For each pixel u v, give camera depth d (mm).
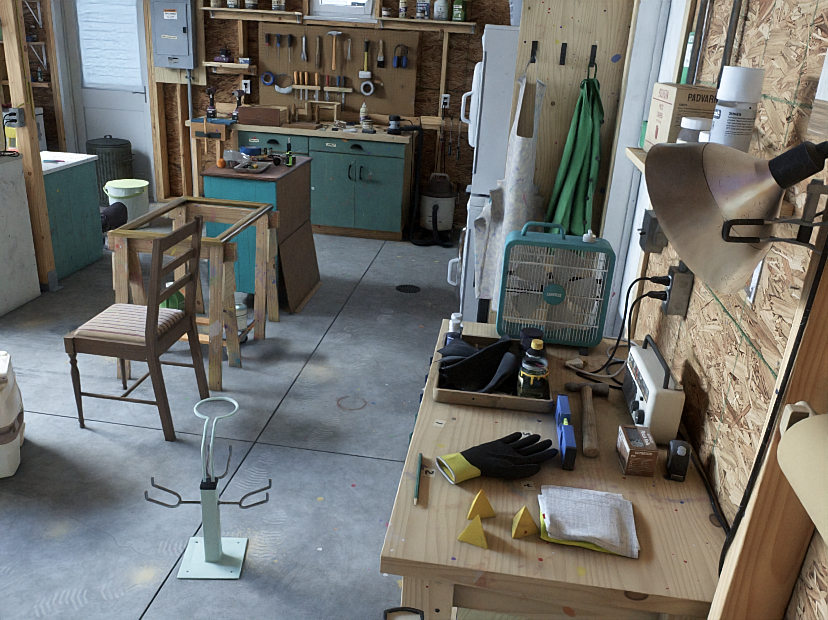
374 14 6073
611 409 1643
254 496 2703
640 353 1616
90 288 4638
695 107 1405
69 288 4616
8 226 4109
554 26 2957
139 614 2129
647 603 1100
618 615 1206
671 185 826
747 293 1261
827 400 872
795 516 937
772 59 1283
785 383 870
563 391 1714
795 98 1161
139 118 6781
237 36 6363
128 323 2985
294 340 4065
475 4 5992
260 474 2838
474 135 3738
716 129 1155
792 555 960
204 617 2136
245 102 6464
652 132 1553
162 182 6826
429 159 6526
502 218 3269
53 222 4609
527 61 3022
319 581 2307
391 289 4963
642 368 1551
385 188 5870
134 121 6799
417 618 862
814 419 760
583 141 2978
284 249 4347
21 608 2118
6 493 2622
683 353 1669
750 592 991
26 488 2657
